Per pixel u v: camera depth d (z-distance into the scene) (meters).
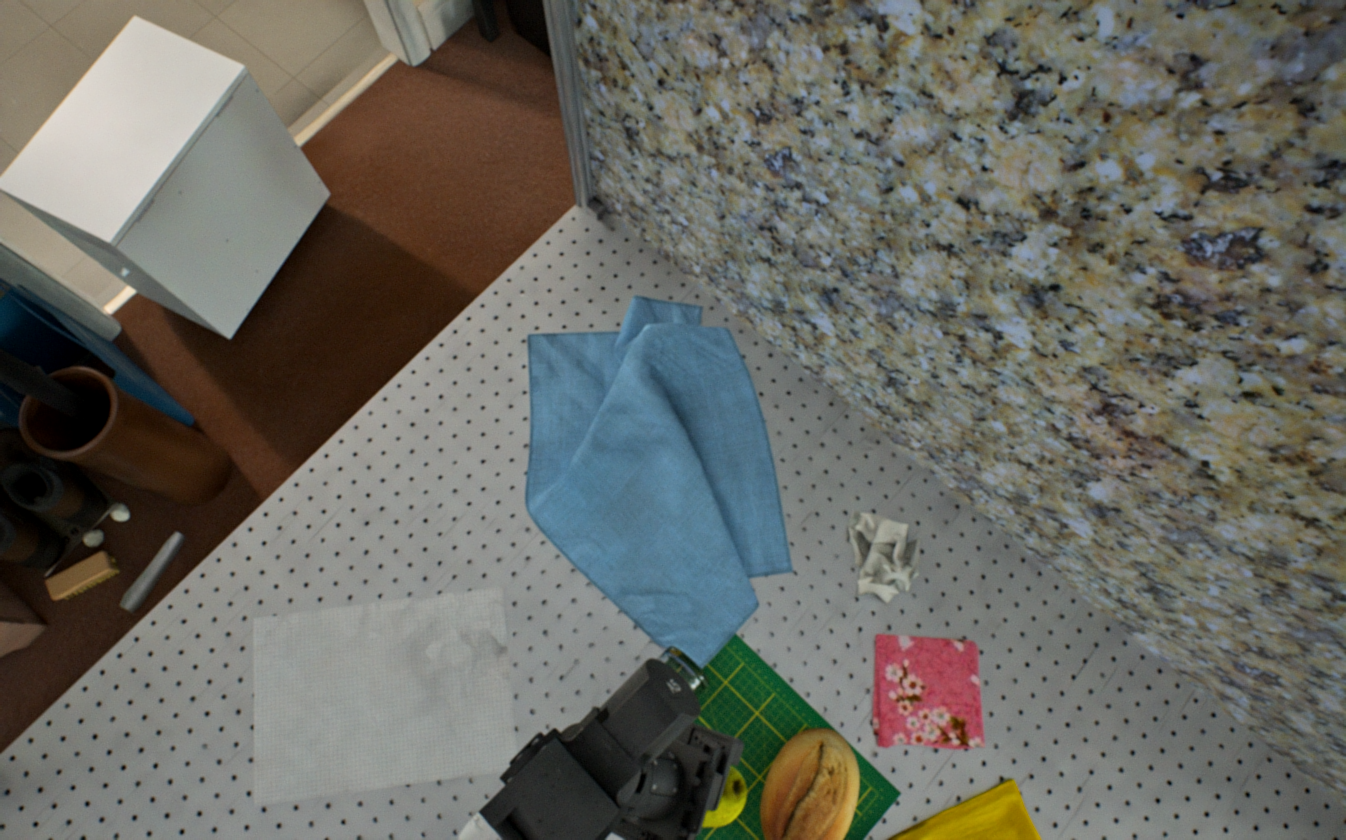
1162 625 0.941
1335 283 0.483
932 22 0.541
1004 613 1.021
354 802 0.944
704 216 0.967
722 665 0.993
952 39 0.541
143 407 1.599
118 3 2.264
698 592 1.016
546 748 0.573
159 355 1.985
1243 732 0.988
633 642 1.001
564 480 1.028
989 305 0.724
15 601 1.788
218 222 1.747
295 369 1.984
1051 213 0.595
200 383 1.968
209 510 1.886
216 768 0.950
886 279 0.805
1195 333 0.585
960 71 0.556
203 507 1.887
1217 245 0.519
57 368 1.917
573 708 0.979
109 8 2.259
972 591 1.030
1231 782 0.972
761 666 0.994
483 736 0.967
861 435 1.080
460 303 2.042
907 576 0.998
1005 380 0.793
